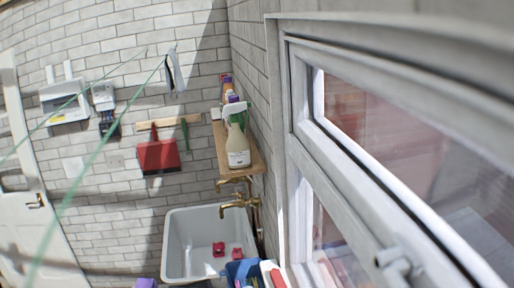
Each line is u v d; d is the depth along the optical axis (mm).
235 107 1032
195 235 1881
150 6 1628
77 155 1853
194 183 2076
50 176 1861
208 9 1698
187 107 1885
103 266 2199
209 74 1838
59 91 1607
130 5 1601
